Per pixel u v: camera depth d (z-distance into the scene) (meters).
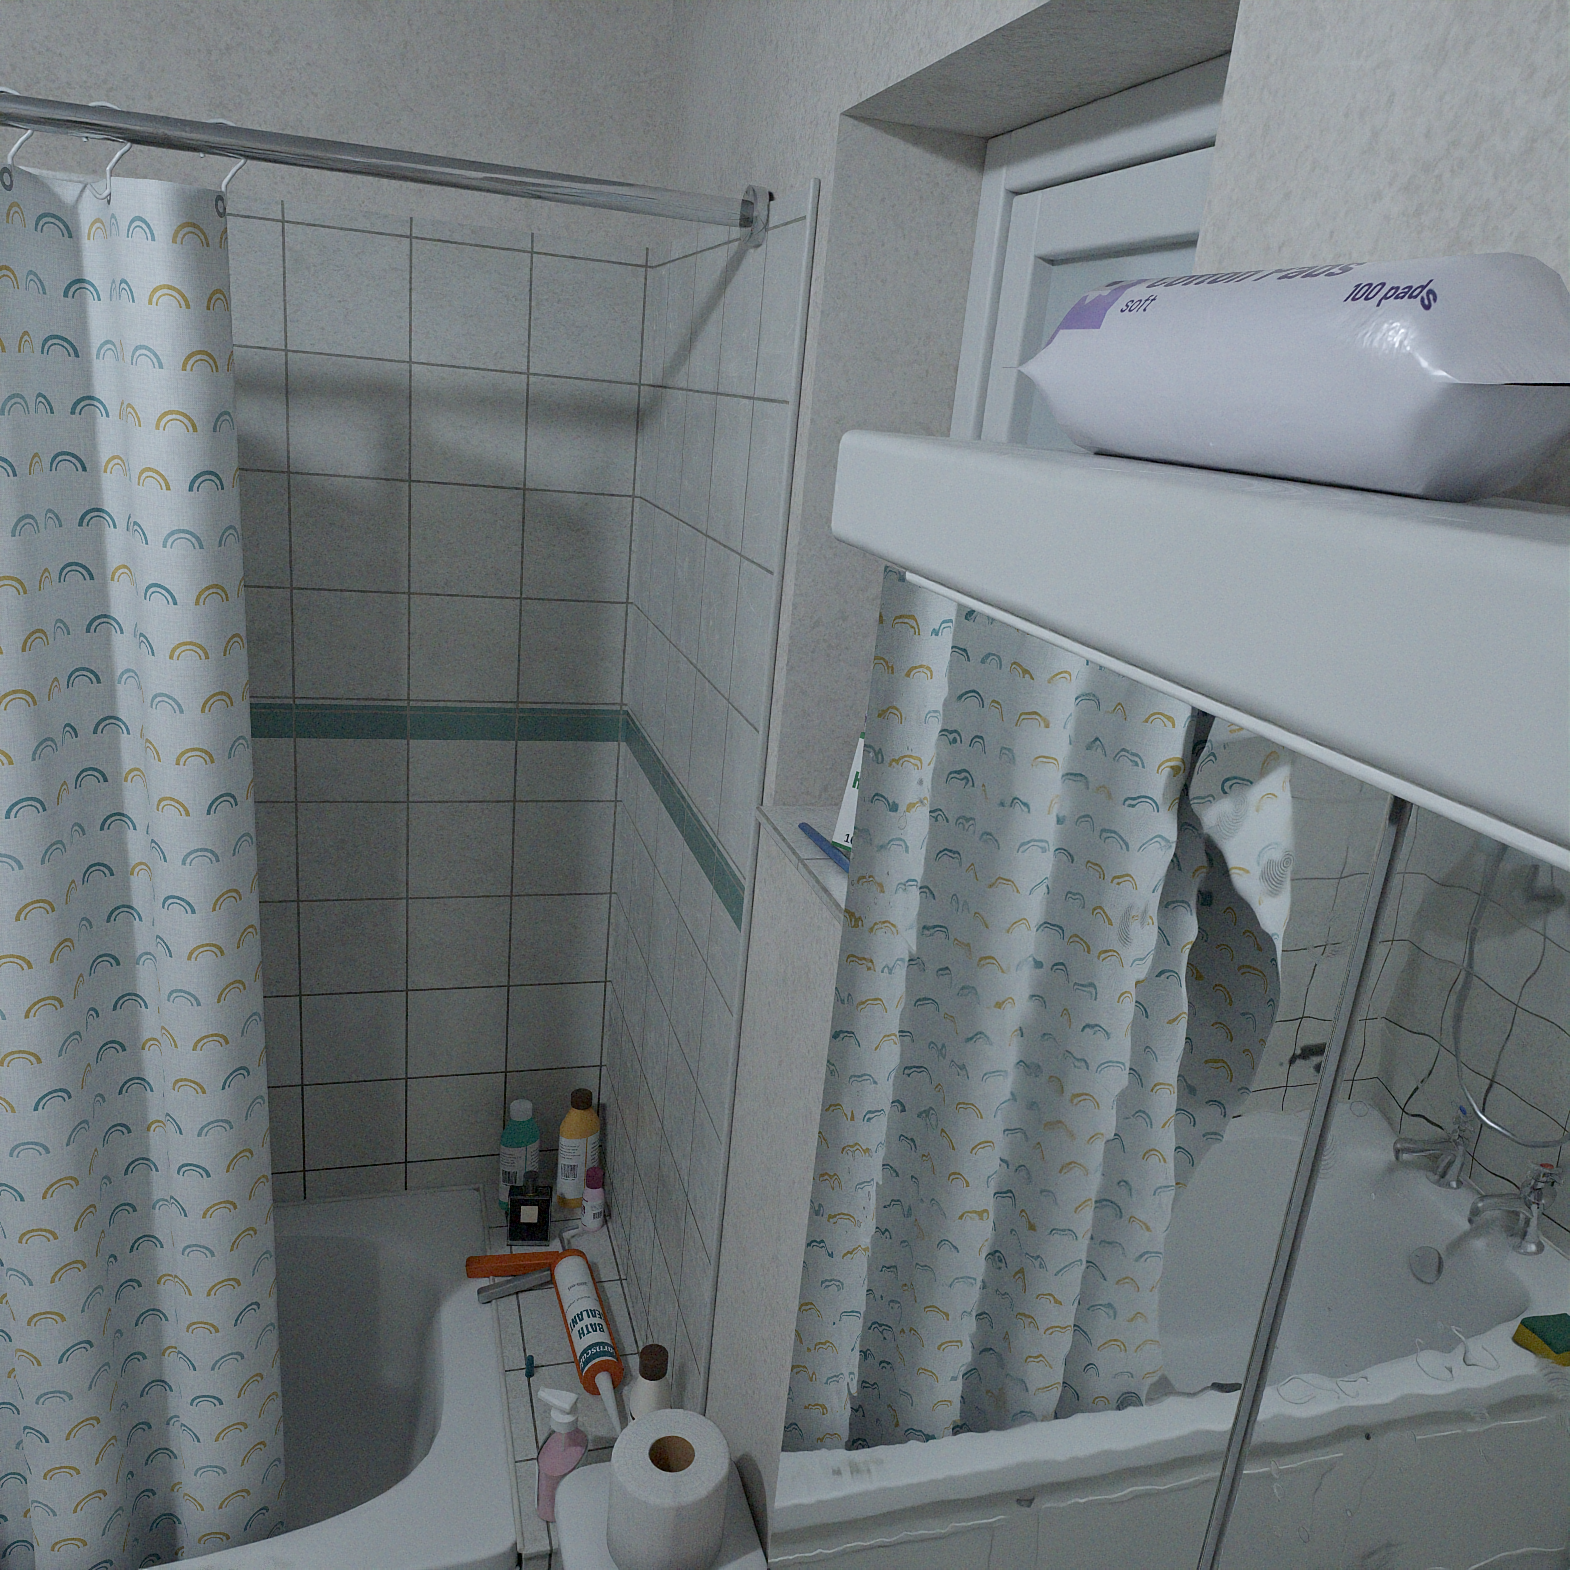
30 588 1.101
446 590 1.754
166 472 1.082
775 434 1.157
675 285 1.565
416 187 1.596
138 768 1.242
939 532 0.383
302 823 1.797
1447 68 0.430
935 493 0.386
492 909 1.919
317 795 1.791
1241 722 0.255
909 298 1.075
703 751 1.422
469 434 1.699
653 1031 1.690
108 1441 1.382
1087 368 0.414
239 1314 1.382
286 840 1.799
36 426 1.095
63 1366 1.312
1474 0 0.420
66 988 1.217
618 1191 1.947
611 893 1.966
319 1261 1.927
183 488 1.090
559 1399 1.455
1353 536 0.219
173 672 1.137
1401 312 0.300
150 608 1.124
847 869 1.028
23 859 1.149
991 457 0.355
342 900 1.849
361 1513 1.463
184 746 1.159
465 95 1.580
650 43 1.620
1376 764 0.216
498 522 1.745
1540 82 0.395
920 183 1.048
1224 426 0.360
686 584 1.505
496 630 1.790
